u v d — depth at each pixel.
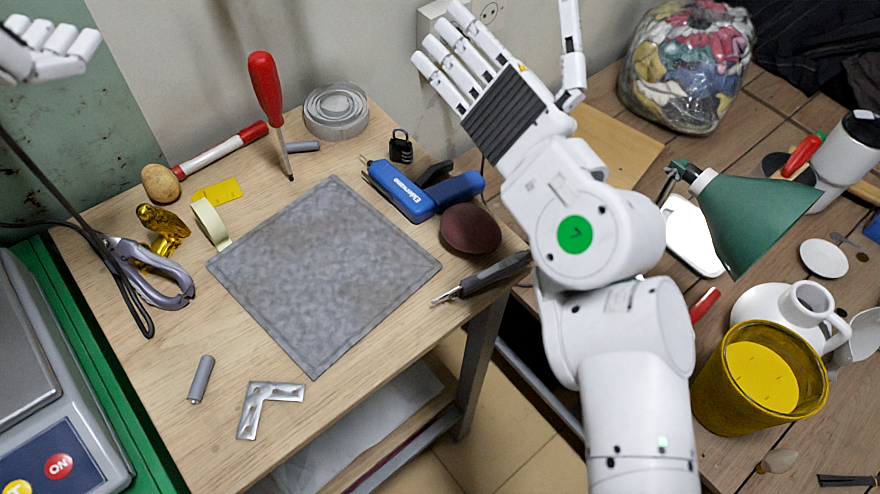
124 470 0.517
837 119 1.365
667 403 0.392
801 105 1.390
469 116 0.526
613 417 0.398
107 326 0.634
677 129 1.324
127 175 0.746
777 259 1.126
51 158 0.662
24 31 0.449
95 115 0.663
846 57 1.339
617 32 1.406
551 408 1.393
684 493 0.372
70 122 0.649
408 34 0.920
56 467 0.498
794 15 1.387
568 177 0.422
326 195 0.747
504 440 1.345
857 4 1.293
